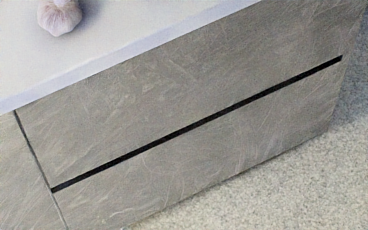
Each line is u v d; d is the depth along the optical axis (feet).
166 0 3.916
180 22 3.880
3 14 3.910
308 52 5.050
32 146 4.474
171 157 5.455
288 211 6.433
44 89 3.832
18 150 4.440
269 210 6.440
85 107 4.377
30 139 4.399
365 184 6.498
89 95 4.290
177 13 3.888
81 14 3.817
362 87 6.807
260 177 6.541
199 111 5.054
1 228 5.184
